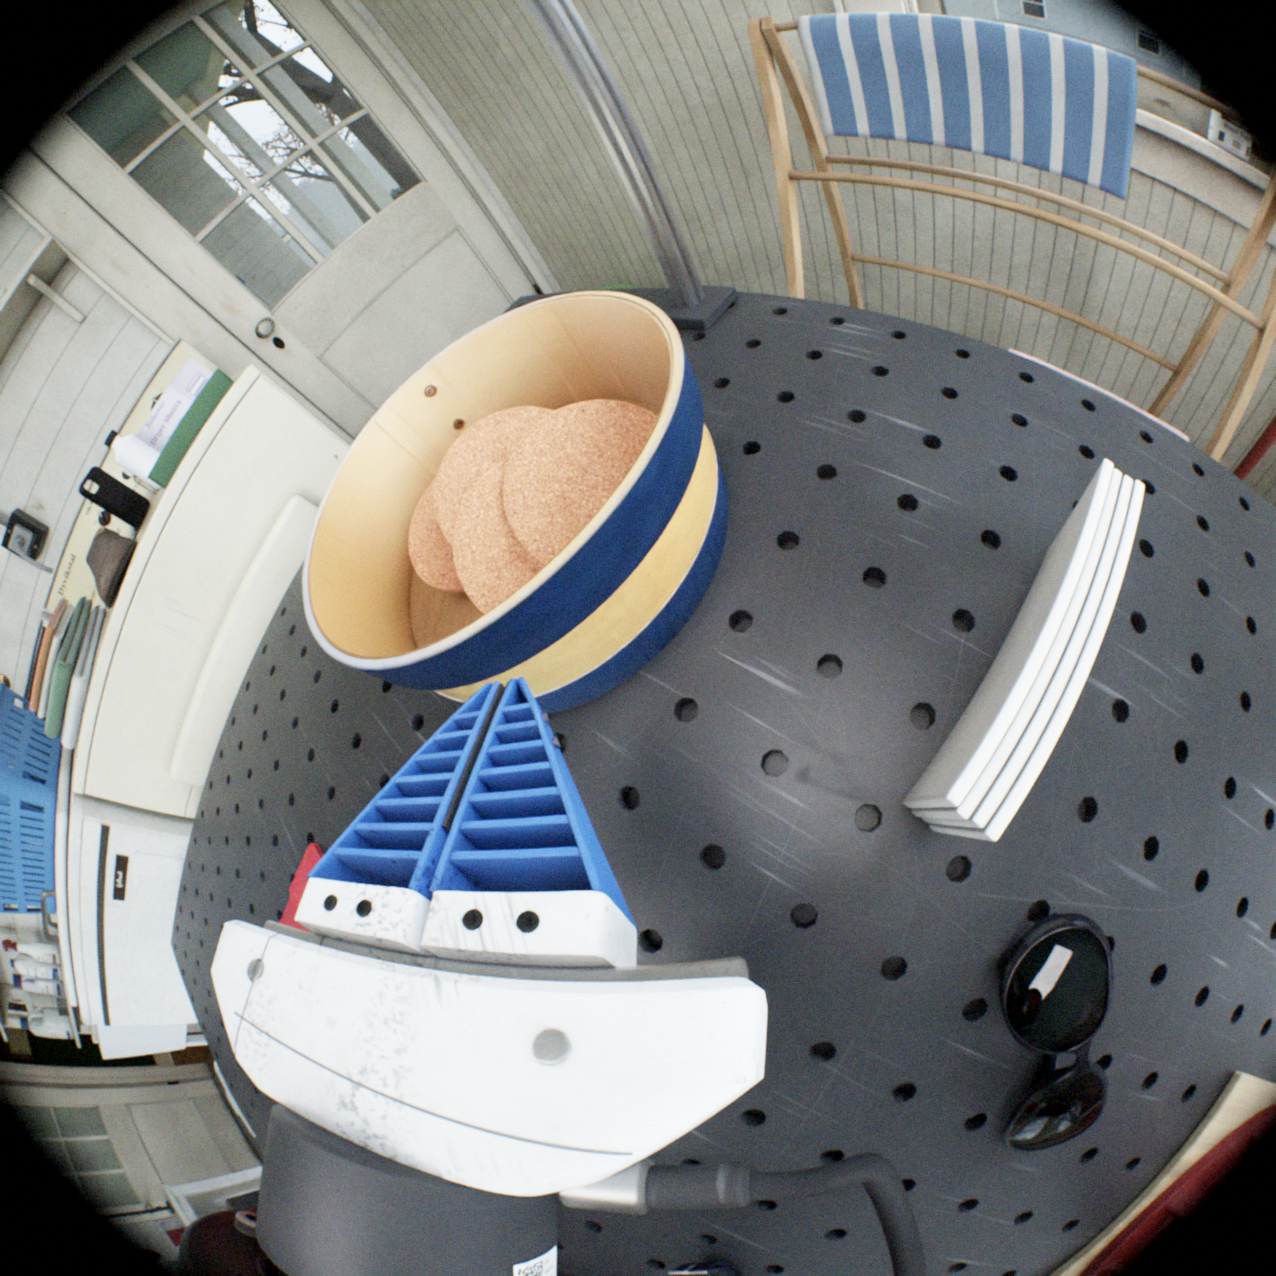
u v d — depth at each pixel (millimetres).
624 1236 113
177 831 461
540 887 91
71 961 229
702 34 334
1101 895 119
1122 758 136
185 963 333
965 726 151
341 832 283
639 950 191
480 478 251
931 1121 106
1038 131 151
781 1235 93
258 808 336
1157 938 93
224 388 374
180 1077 881
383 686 315
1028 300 440
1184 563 140
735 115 517
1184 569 140
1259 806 79
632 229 974
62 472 423
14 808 223
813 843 184
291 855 297
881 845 173
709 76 437
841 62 206
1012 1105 91
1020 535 191
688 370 176
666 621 227
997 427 213
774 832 192
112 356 422
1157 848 112
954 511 209
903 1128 109
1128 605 154
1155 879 106
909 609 203
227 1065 248
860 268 763
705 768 214
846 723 197
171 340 531
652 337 218
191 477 368
